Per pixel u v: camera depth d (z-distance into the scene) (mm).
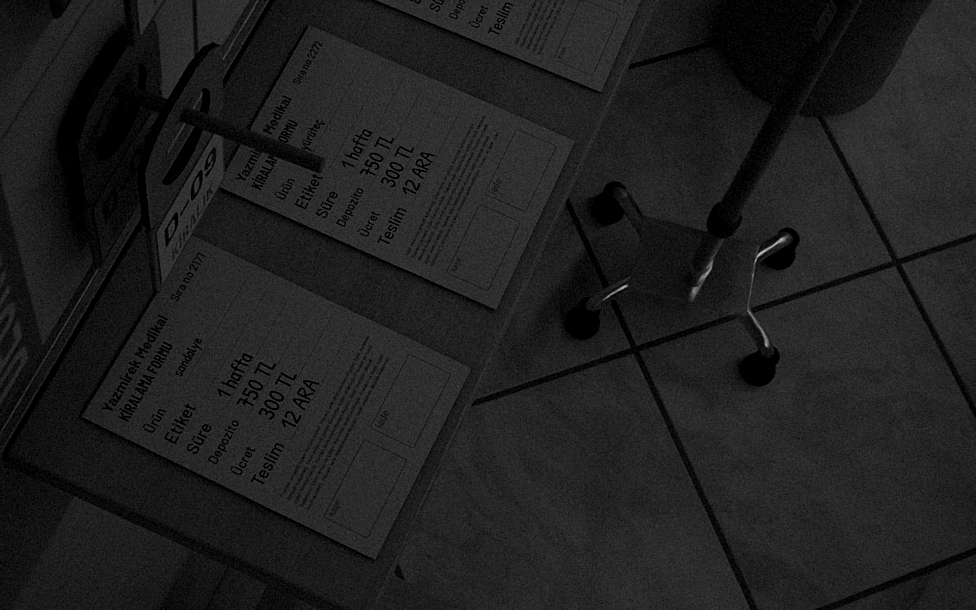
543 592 1723
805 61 1429
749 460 1809
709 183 1939
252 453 803
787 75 1939
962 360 1887
